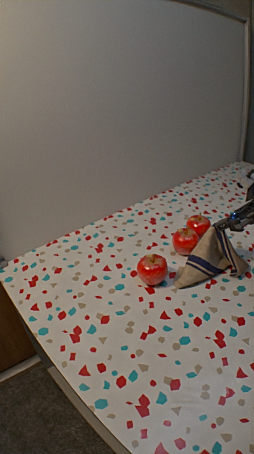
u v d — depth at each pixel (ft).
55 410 3.344
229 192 3.444
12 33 1.567
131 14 2.082
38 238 2.564
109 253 2.505
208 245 2.139
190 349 1.660
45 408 3.358
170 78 2.759
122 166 2.876
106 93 2.366
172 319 1.874
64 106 2.167
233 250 2.128
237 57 3.335
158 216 3.001
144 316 1.907
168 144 3.184
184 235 2.352
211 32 2.807
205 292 2.068
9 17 1.483
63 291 2.125
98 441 2.962
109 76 2.298
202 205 3.176
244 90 3.742
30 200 2.346
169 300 2.022
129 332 1.797
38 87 1.940
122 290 2.124
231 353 1.603
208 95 3.277
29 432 2.999
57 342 1.730
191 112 3.207
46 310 1.963
